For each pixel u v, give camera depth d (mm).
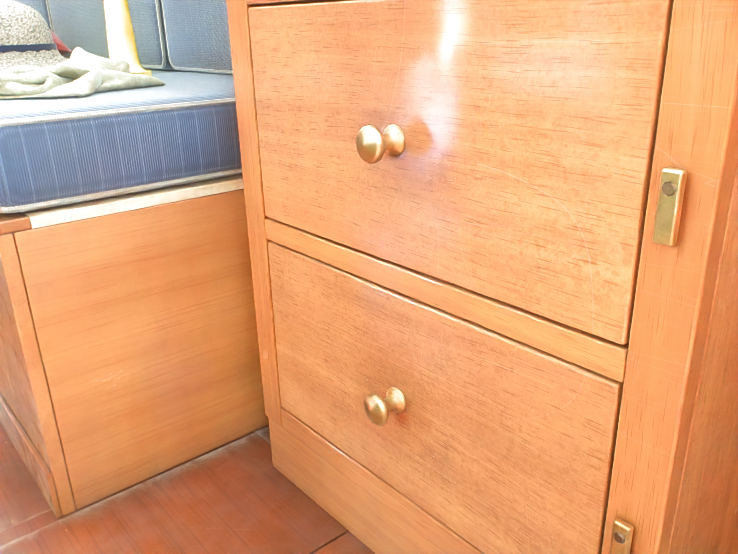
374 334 572
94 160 663
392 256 527
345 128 532
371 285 559
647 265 361
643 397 383
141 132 686
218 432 847
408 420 566
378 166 512
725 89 308
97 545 695
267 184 647
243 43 616
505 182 421
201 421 826
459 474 531
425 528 588
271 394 757
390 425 588
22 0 1686
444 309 496
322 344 643
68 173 650
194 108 720
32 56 1112
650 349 372
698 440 398
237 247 794
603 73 352
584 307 399
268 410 773
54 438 708
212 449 849
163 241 730
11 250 632
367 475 641
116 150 674
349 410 635
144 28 1177
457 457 528
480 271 457
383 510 641
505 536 507
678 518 412
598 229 378
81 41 1434
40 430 706
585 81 361
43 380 684
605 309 388
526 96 393
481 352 477
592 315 396
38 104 671
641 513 405
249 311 829
